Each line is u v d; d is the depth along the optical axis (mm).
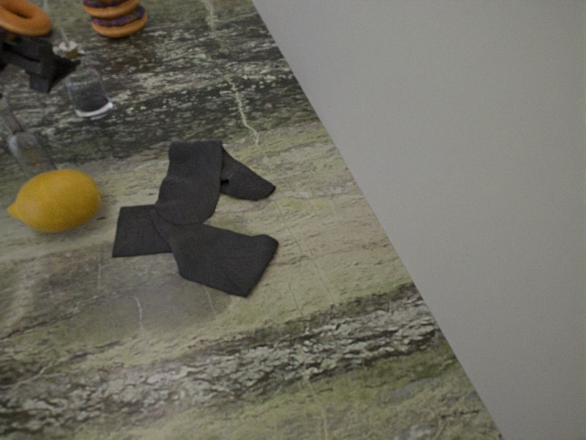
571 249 259
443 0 318
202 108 673
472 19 294
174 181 559
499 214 314
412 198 434
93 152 607
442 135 359
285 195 558
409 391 402
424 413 390
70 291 467
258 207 545
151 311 452
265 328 441
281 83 717
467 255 365
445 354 425
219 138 628
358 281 477
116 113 663
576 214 249
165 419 385
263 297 464
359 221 531
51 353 423
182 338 434
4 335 434
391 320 448
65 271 483
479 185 328
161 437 376
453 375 412
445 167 366
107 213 537
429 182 396
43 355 422
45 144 617
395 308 456
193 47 787
